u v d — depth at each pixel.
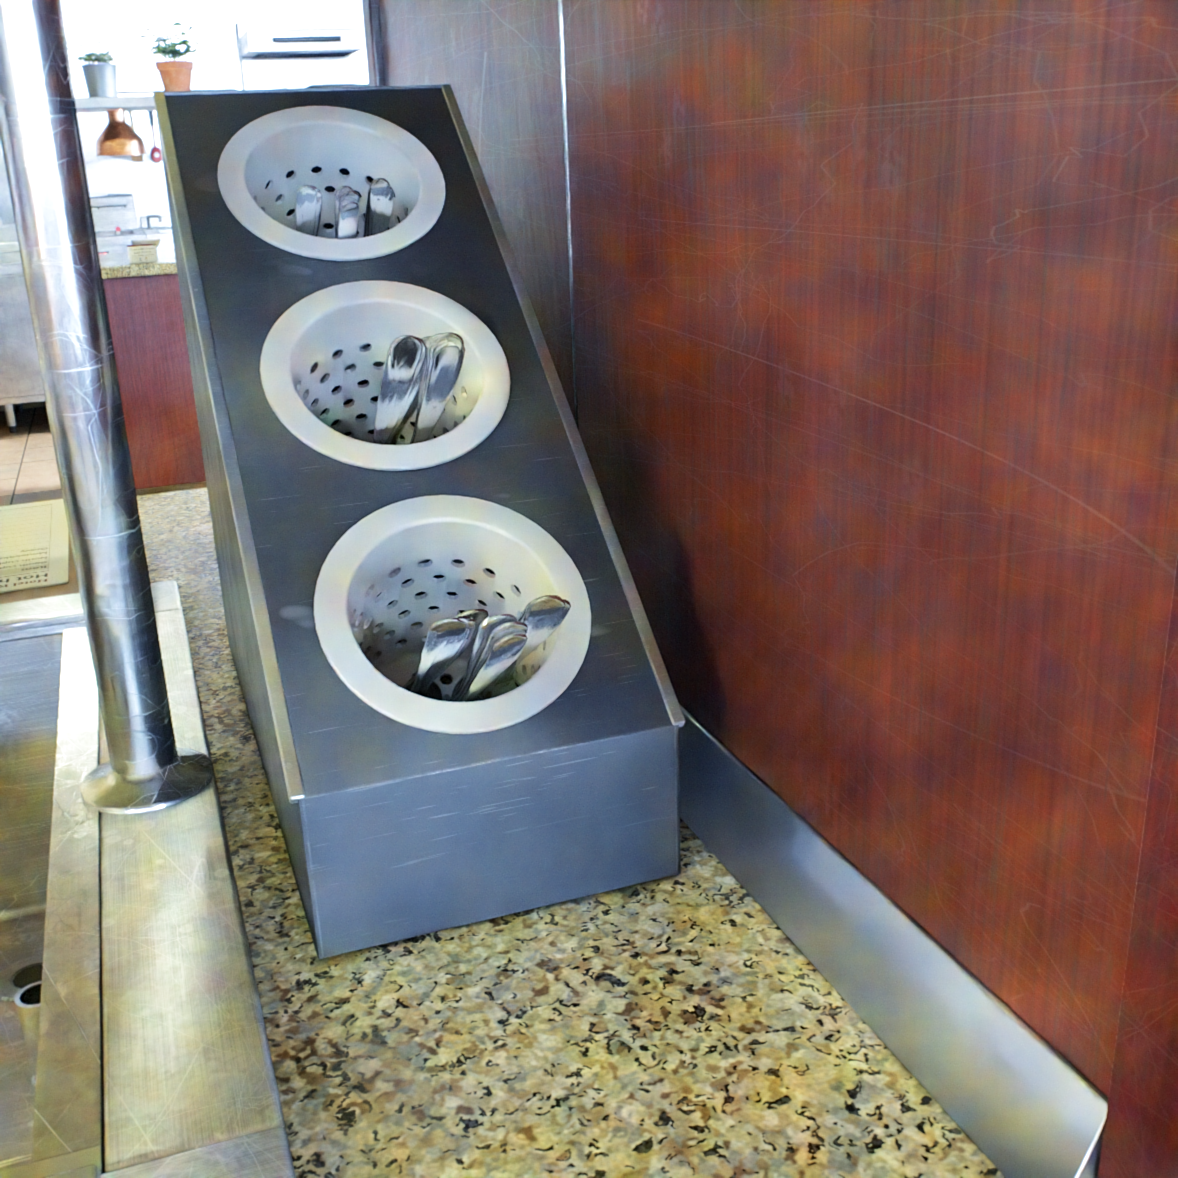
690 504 0.593
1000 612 0.385
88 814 0.602
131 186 6.662
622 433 0.662
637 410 0.638
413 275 0.646
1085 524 0.344
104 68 4.275
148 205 6.718
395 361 0.519
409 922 0.519
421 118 0.713
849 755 0.486
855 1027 0.462
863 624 0.462
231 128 0.678
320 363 0.642
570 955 0.510
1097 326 0.328
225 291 0.615
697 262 0.547
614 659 0.547
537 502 0.584
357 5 6.779
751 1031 0.462
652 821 0.547
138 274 4.227
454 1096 0.436
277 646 0.519
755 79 0.476
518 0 0.715
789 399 0.489
